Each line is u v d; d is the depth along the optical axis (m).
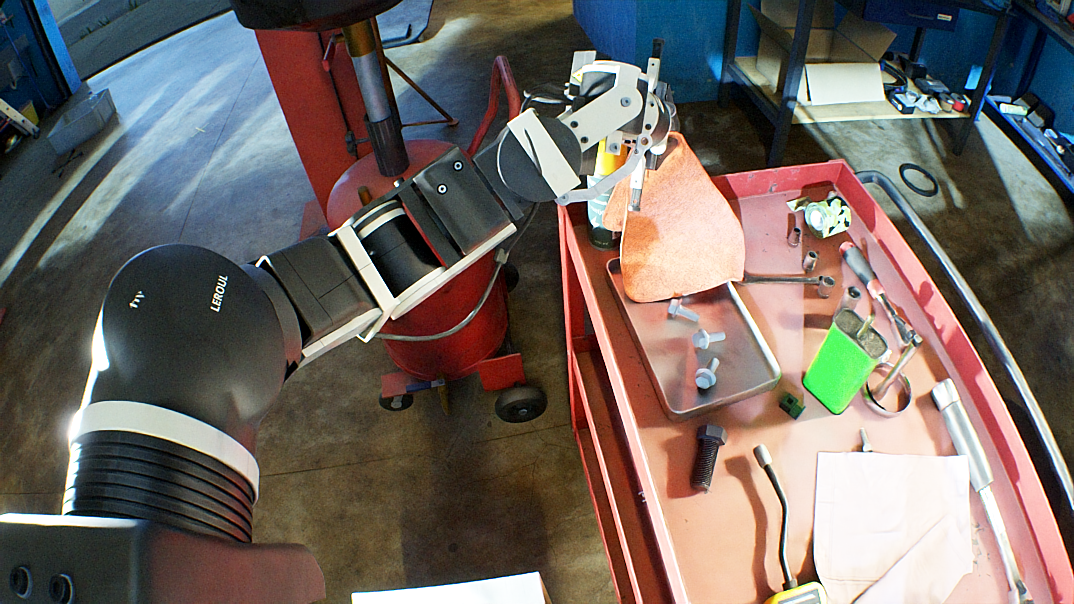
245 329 0.242
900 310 0.701
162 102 3.101
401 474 1.424
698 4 2.043
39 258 2.181
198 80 3.212
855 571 0.491
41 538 0.116
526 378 1.592
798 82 1.754
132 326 0.192
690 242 0.720
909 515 0.519
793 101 1.819
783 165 2.131
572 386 1.135
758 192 0.852
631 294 0.731
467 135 2.346
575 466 1.420
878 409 0.598
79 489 0.149
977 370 0.585
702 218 0.694
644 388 0.658
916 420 0.594
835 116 1.924
